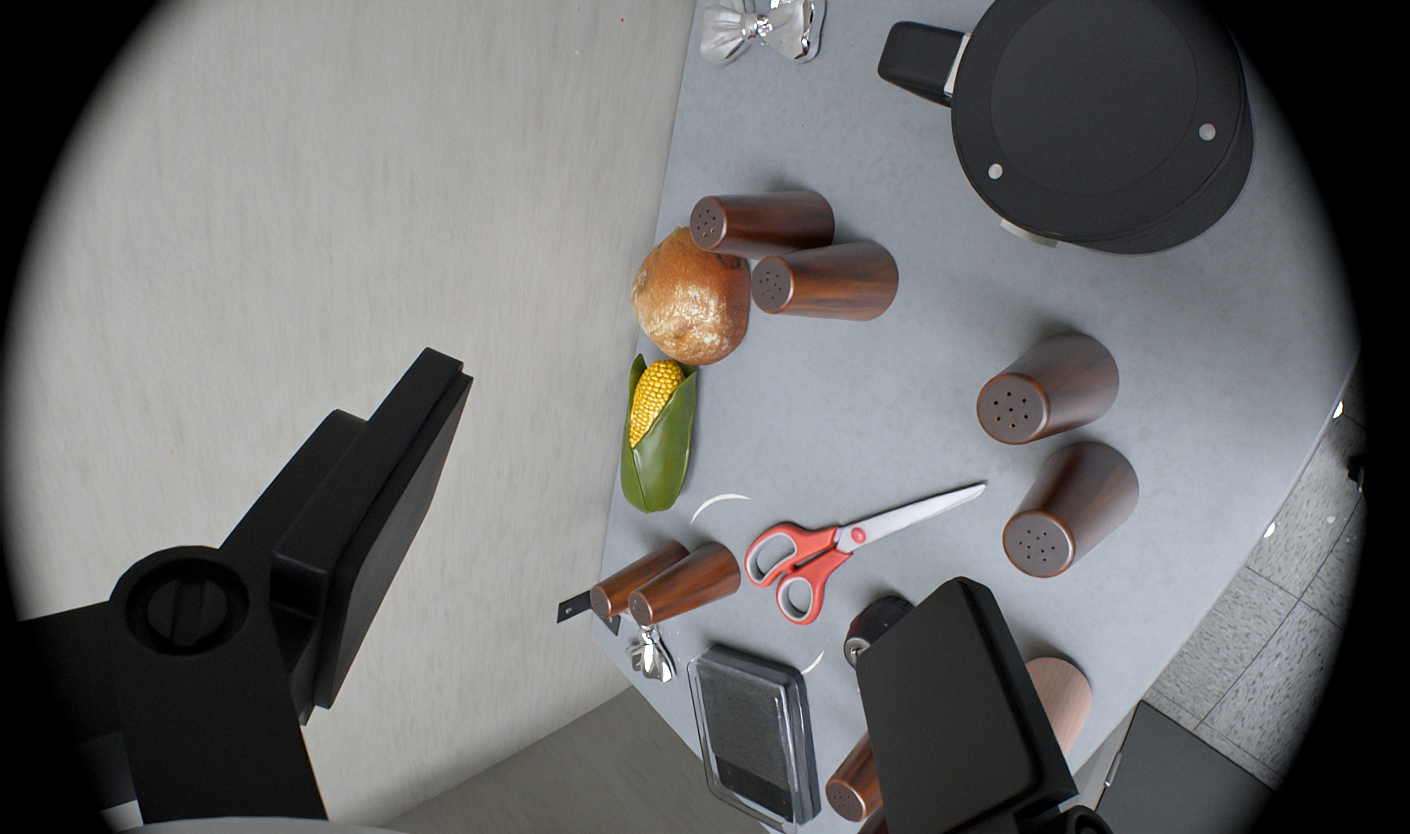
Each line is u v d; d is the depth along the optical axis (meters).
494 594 0.594
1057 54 0.190
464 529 0.528
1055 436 0.311
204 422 0.341
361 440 0.061
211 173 0.285
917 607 0.109
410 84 0.332
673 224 0.487
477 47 0.346
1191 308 0.253
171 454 0.335
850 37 0.344
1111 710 0.312
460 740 0.672
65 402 0.280
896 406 0.377
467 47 0.342
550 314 0.481
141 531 0.340
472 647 0.610
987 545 0.352
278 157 0.304
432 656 0.576
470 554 0.547
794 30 0.351
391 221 0.364
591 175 0.445
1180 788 0.877
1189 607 0.275
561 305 0.484
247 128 0.287
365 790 0.600
